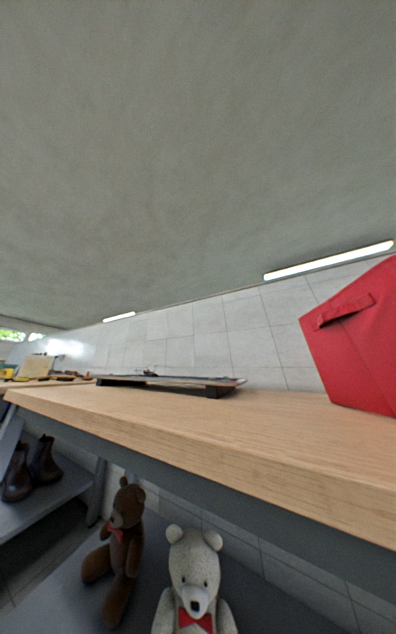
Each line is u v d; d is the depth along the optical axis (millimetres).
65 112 842
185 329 952
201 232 1546
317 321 343
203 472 131
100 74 732
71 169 1081
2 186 1190
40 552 610
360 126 870
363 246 1675
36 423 350
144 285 2518
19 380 721
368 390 248
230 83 748
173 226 1489
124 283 2472
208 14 605
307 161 1017
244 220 1417
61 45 668
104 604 347
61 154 1007
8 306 3475
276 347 659
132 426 185
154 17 612
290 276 739
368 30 628
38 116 857
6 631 328
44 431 1302
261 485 110
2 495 666
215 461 130
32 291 2784
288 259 1886
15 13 610
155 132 906
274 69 712
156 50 675
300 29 628
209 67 710
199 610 278
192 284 2462
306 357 593
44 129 903
